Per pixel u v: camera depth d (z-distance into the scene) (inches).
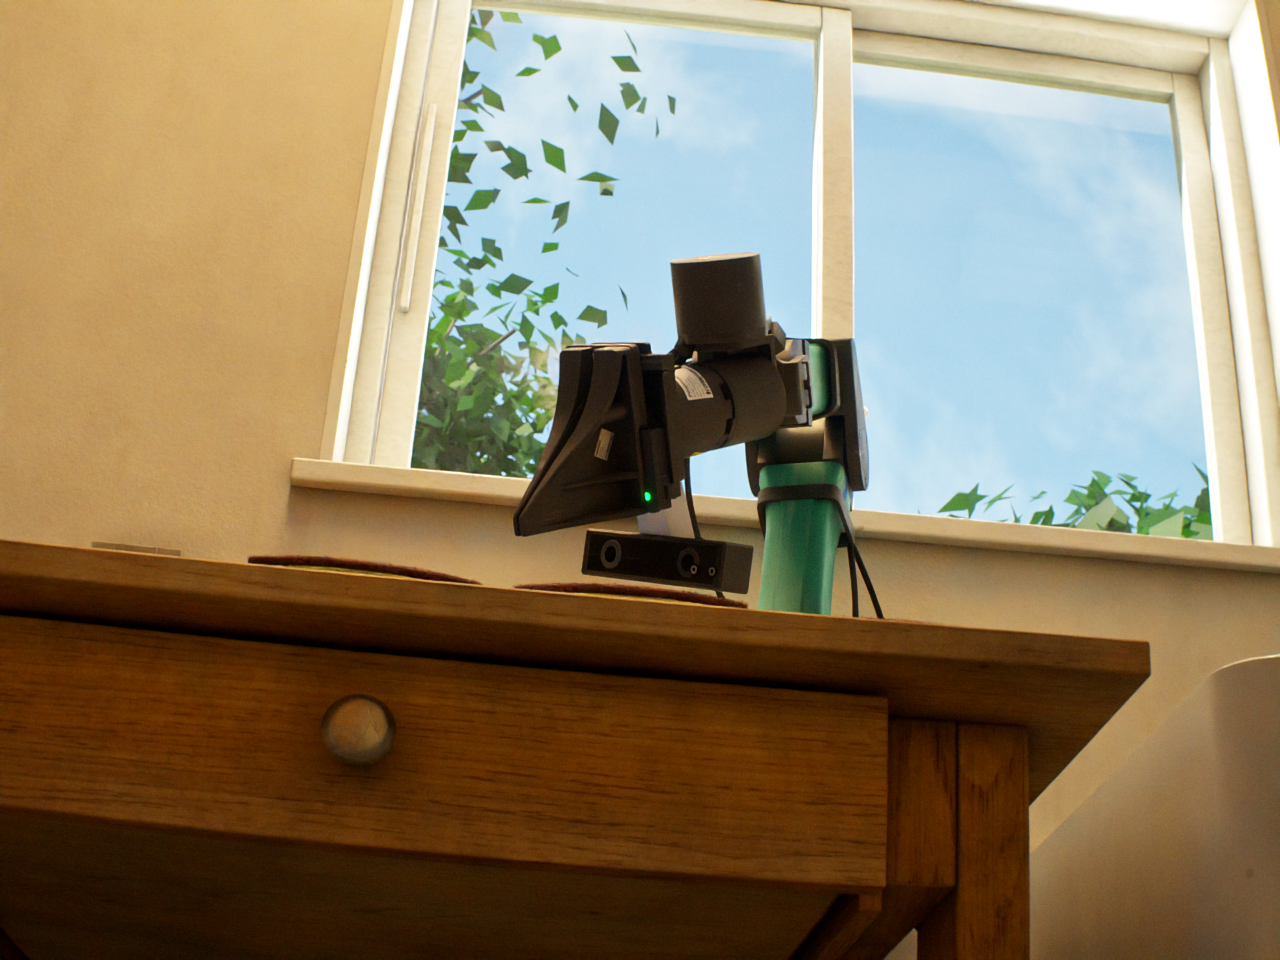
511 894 37.99
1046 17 79.95
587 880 36.68
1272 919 32.86
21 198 67.42
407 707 35.95
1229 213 76.64
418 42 76.24
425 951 43.17
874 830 35.66
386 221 72.23
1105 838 40.94
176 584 35.03
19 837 37.15
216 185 68.33
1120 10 79.50
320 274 67.00
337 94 70.59
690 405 46.57
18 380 64.10
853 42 80.23
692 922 39.20
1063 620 63.51
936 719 38.53
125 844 36.85
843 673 36.55
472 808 35.19
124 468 62.99
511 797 35.35
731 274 47.39
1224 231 77.12
